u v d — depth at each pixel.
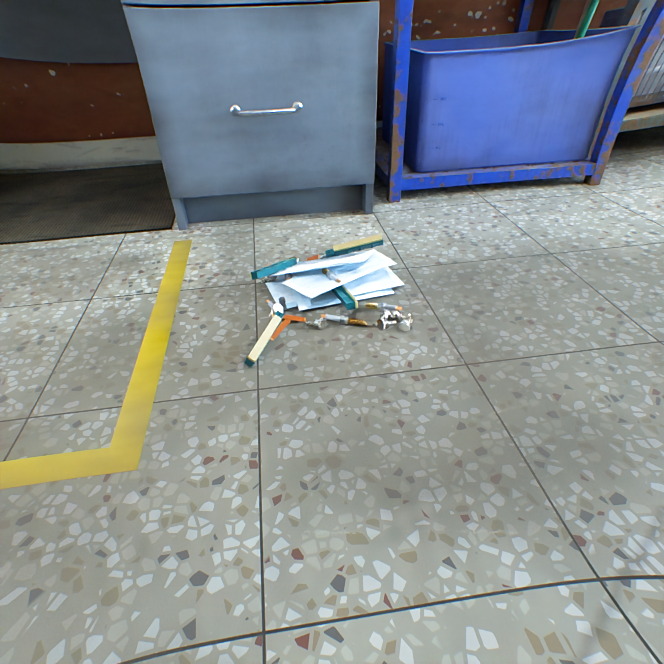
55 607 0.410
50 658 0.383
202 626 0.389
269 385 0.631
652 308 0.753
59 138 1.521
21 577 0.433
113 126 1.522
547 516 0.460
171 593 0.412
